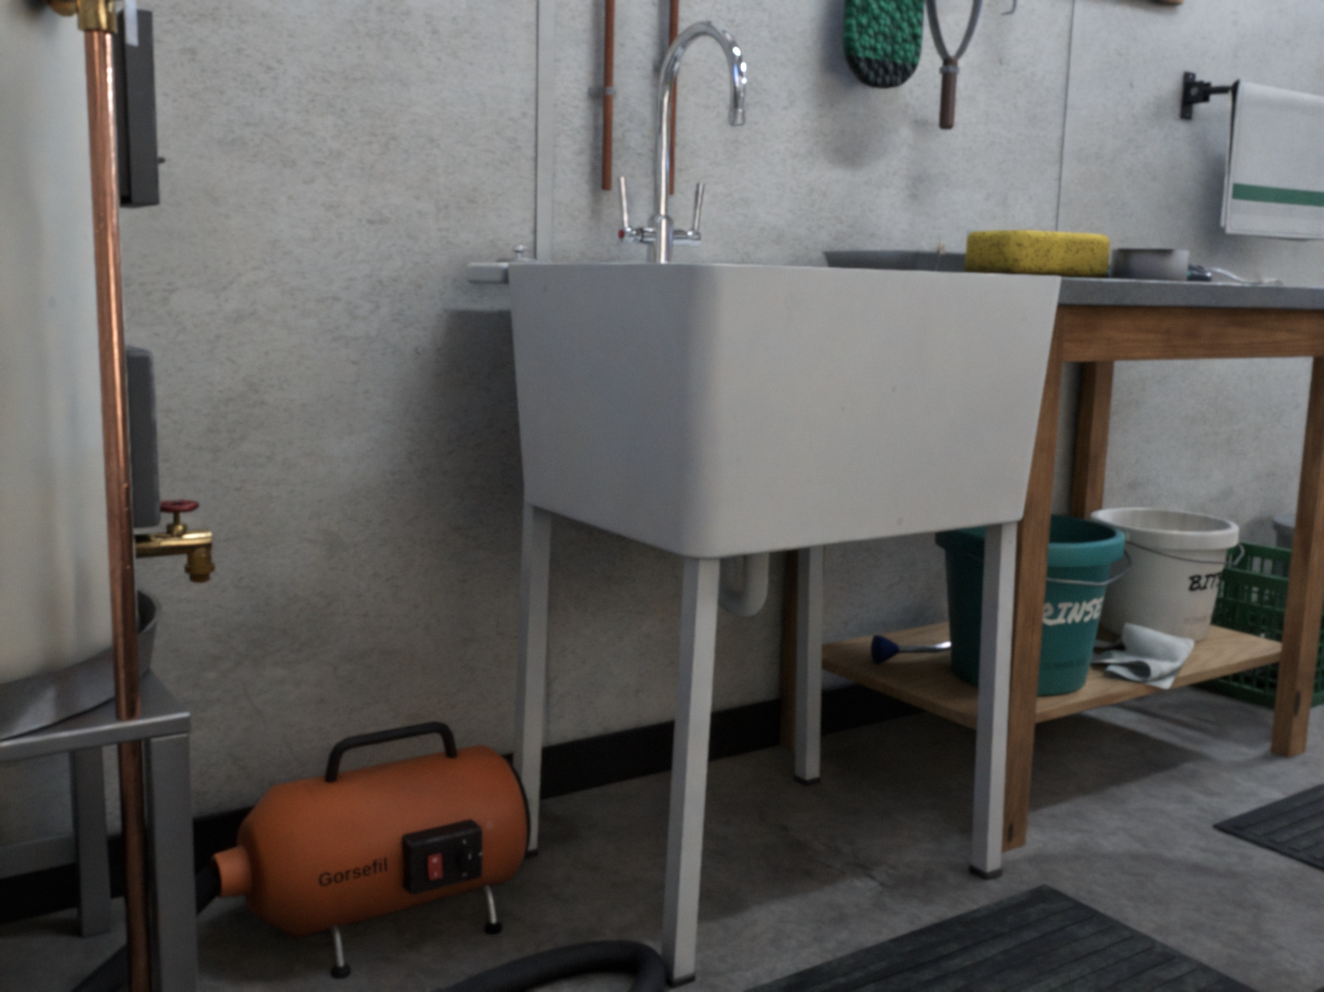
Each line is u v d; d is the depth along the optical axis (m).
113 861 1.747
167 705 1.238
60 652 1.190
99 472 1.230
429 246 1.881
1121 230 2.756
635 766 2.224
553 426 1.717
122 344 1.145
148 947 1.240
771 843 1.984
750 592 1.844
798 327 1.482
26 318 1.124
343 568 1.881
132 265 1.657
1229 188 2.753
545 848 1.946
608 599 2.153
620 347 1.549
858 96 2.292
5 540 1.128
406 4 1.807
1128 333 1.966
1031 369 1.724
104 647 1.252
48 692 1.160
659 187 1.975
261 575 1.814
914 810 2.124
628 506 1.582
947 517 1.693
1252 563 3.042
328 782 1.620
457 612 1.997
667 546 1.519
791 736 2.374
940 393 1.636
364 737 1.639
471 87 1.880
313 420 1.822
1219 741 2.491
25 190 1.112
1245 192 2.783
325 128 1.769
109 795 1.742
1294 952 1.694
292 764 1.883
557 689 2.123
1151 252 1.960
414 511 1.931
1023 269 1.900
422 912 1.741
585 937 1.686
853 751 2.387
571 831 2.009
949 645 2.298
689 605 1.512
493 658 2.046
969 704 2.052
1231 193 2.759
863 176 2.327
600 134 2.011
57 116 1.139
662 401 1.488
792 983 1.572
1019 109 2.526
